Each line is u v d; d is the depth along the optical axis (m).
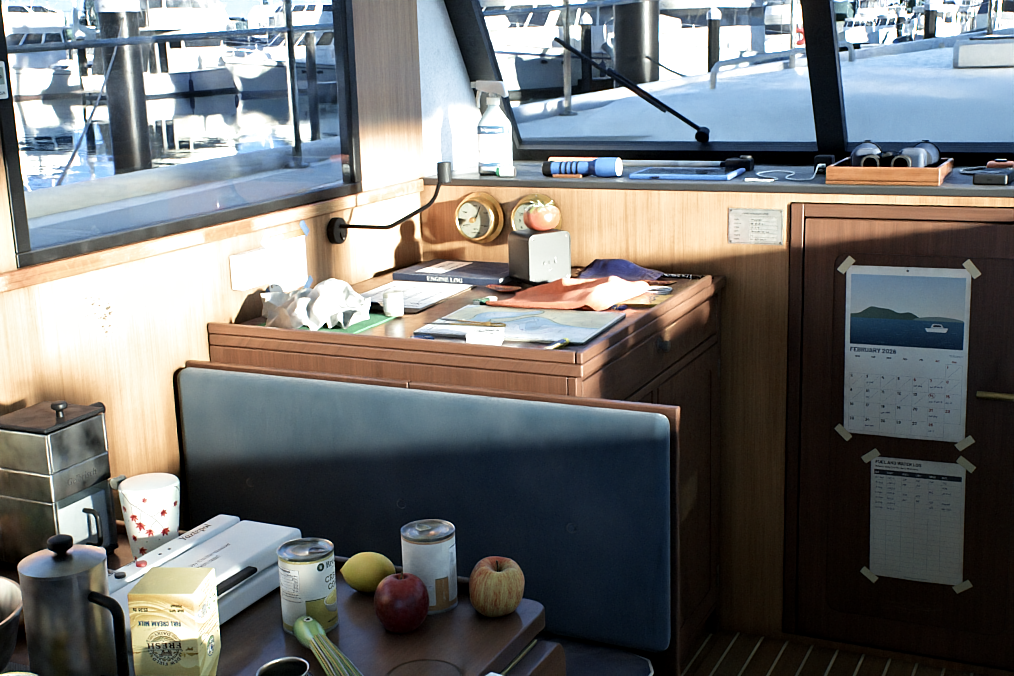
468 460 2.343
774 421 3.177
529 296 2.958
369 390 2.413
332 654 1.631
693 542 3.099
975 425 2.972
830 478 3.146
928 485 3.047
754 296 3.131
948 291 2.933
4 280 2.189
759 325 3.141
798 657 3.201
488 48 3.589
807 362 3.105
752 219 3.091
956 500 3.027
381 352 2.524
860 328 3.035
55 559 1.510
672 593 2.278
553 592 2.326
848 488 3.132
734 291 3.149
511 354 2.402
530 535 2.321
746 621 3.326
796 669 3.142
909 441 3.044
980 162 3.282
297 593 1.728
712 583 3.265
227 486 2.600
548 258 3.071
